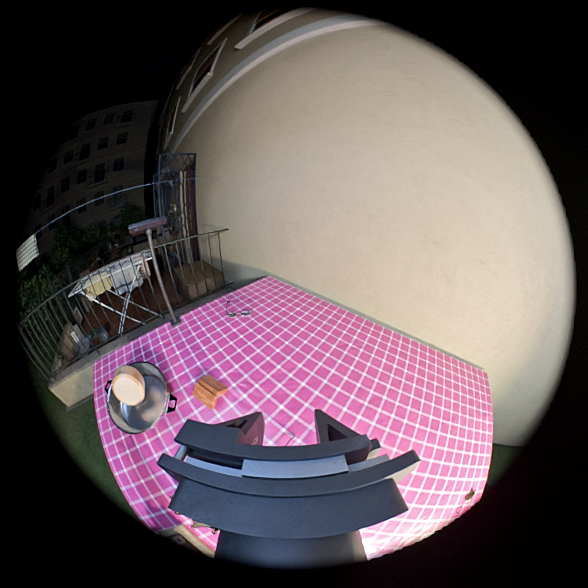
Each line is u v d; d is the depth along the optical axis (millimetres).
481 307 398
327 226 831
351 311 925
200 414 335
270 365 544
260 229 1187
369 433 313
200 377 412
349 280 865
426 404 352
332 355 598
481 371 372
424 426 280
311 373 523
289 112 618
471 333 453
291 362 563
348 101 409
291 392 454
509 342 260
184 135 1634
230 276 1810
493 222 262
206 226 1855
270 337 668
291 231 1004
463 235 396
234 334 663
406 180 480
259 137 838
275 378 498
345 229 772
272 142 800
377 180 565
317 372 527
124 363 380
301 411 396
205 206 1712
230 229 1473
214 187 1435
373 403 405
